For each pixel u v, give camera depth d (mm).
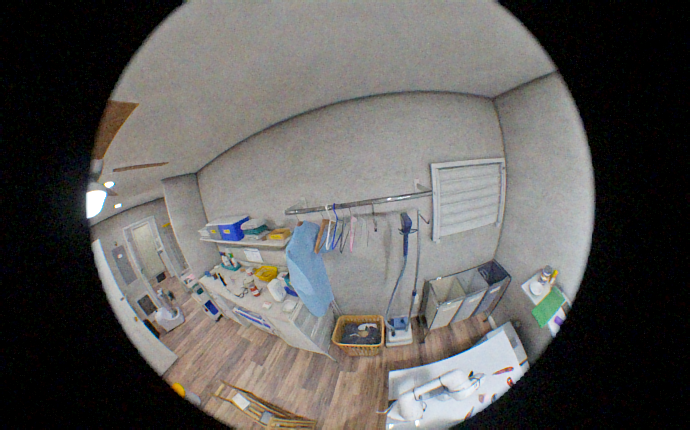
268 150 1167
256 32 190
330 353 1042
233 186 1353
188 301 1476
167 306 748
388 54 431
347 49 397
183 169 1095
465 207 939
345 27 263
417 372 326
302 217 1251
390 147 978
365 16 205
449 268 1094
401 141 950
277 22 180
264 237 1159
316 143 1075
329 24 241
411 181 1004
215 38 123
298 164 1143
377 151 1004
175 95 222
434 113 836
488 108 668
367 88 788
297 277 720
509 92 375
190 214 1356
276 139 1128
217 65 247
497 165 755
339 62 489
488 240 940
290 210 912
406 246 782
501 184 776
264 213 1334
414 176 991
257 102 662
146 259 1605
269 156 1178
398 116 907
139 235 1528
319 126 1037
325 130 1037
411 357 780
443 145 884
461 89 656
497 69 246
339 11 181
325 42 338
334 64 500
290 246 760
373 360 876
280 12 141
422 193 718
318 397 443
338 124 1008
